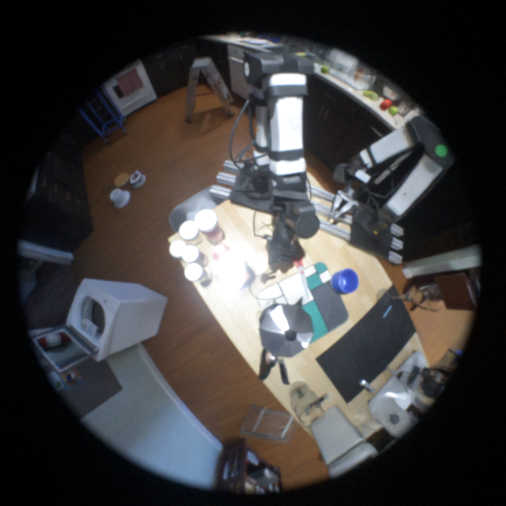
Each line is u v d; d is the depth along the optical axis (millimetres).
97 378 700
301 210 284
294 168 285
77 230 1348
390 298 515
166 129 1825
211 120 1837
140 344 1310
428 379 316
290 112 206
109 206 1602
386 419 343
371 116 815
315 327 502
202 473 709
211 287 528
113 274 1454
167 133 1805
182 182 1636
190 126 1820
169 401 1123
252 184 544
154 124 1863
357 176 378
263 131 307
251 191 544
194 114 1877
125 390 838
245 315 512
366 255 547
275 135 252
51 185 926
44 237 1039
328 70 845
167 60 1424
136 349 1232
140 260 1481
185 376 1286
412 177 278
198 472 697
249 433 1138
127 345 914
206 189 905
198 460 804
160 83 1743
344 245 554
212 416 1209
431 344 1287
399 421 299
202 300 1416
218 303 519
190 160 1694
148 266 1470
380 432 1101
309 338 312
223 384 1277
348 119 1000
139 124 1884
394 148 274
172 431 884
